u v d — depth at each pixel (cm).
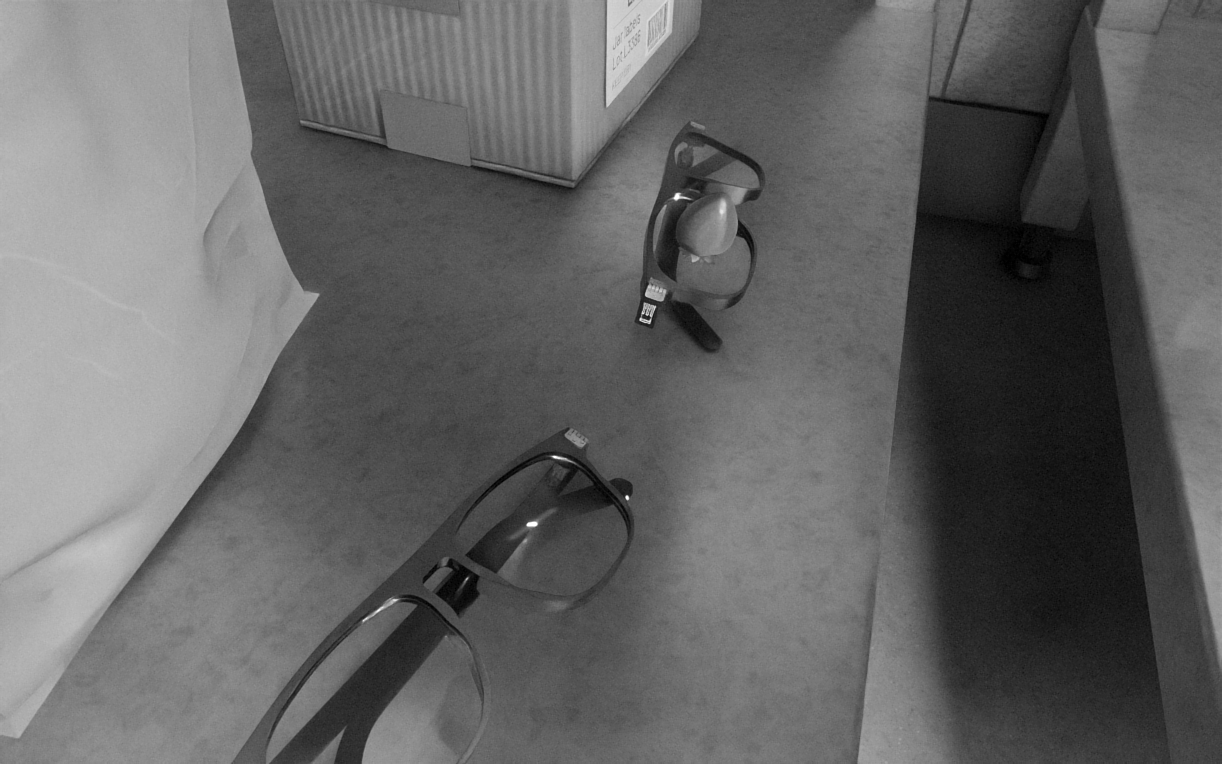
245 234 33.9
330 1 43.3
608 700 25.9
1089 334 69.5
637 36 47.4
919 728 46.7
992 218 79.6
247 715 25.3
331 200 44.0
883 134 49.7
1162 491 33.2
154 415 26.9
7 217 20.7
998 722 47.0
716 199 34.9
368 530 30.0
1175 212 44.7
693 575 28.9
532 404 34.3
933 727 46.8
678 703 25.8
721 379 35.5
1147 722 47.2
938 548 54.8
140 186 25.4
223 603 27.9
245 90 52.0
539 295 39.0
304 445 32.6
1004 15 69.2
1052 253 77.0
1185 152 48.9
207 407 29.6
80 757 24.4
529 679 26.3
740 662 26.8
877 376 35.8
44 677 25.7
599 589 26.8
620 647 27.1
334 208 43.5
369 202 43.9
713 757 24.7
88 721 25.1
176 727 25.1
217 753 24.6
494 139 44.9
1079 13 67.7
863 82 54.2
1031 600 52.3
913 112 51.6
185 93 27.1
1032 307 71.7
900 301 39.2
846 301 39.1
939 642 50.3
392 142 47.2
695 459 32.5
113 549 27.5
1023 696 48.1
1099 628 51.1
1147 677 49.0
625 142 48.5
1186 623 29.2
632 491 30.5
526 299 38.8
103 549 27.3
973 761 45.5
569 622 27.6
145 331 26.1
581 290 39.3
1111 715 47.4
